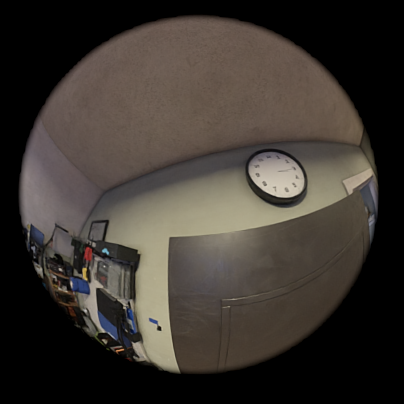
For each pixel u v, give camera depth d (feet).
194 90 0.970
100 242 1.065
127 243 1.448
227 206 1.284
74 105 0.517
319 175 0.976
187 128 1.452
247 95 0.972
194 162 1.884
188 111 1.226
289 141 1.472
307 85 0.436
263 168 1.297
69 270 1.258
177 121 1.345
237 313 0.441
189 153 1.852
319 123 0.901
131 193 2.062
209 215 1.299
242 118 1.284
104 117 1.021
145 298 0.908
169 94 0.991
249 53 0.403
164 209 1.558
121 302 0.827
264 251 0.653
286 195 1.016
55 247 1.206
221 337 0.310
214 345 0.257
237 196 1.307
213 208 1.329
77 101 0.500
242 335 0.284
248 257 0.669
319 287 0.257
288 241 0.620
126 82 0.690
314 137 1.208
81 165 1.684
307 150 1.246
